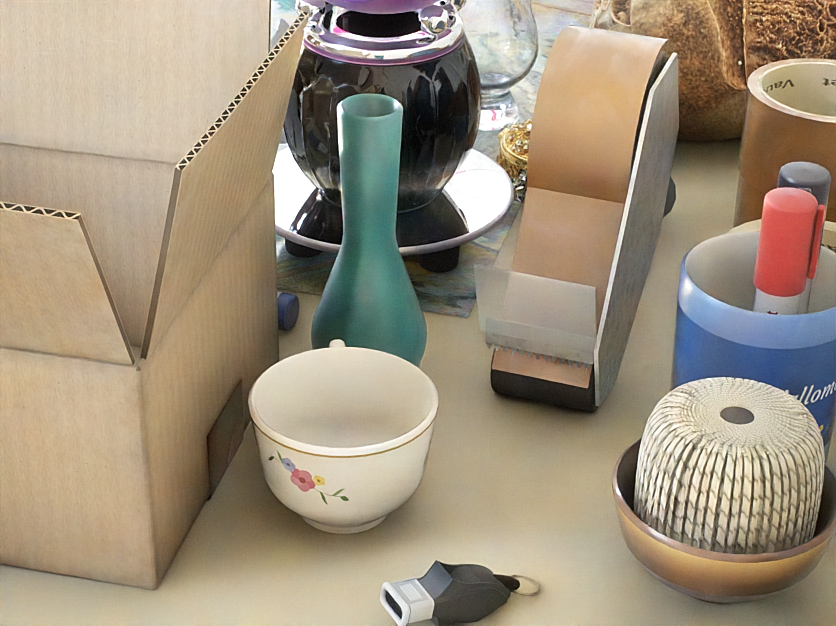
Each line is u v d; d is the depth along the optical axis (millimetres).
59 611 721
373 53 897
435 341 910
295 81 922
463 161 956
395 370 787
